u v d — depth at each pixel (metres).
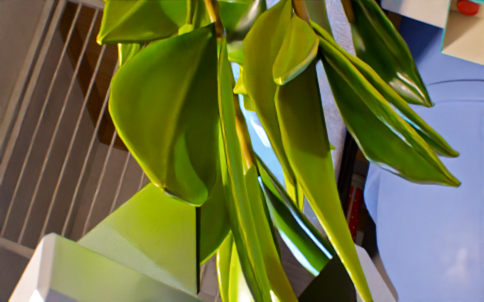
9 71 2.762
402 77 0.212
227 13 0.219
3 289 3.105
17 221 3.109
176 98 0.165
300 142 0.143
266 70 0.166
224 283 0.231
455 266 1.128
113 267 0.144
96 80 3.594
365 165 3.387
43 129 3.176
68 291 0.136
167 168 0.140
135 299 0.142
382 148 0.156
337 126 1.257
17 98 2.809
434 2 1.050
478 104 1.176
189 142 0.163
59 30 3.113
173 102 0.164
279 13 0.175
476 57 1.022
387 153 0.155
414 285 1.169
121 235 0.154
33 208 3.245
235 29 0.223
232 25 0.223
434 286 1.146
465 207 1.131
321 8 0.207
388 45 0.211
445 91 1.207
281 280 0.190
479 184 1.131
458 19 1.042
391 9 1.093
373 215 1.425
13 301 0.147
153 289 0.146
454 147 1.170
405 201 1.196
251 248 0.163
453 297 1.131
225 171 0.179
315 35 0.159
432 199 1.162
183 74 0.172
